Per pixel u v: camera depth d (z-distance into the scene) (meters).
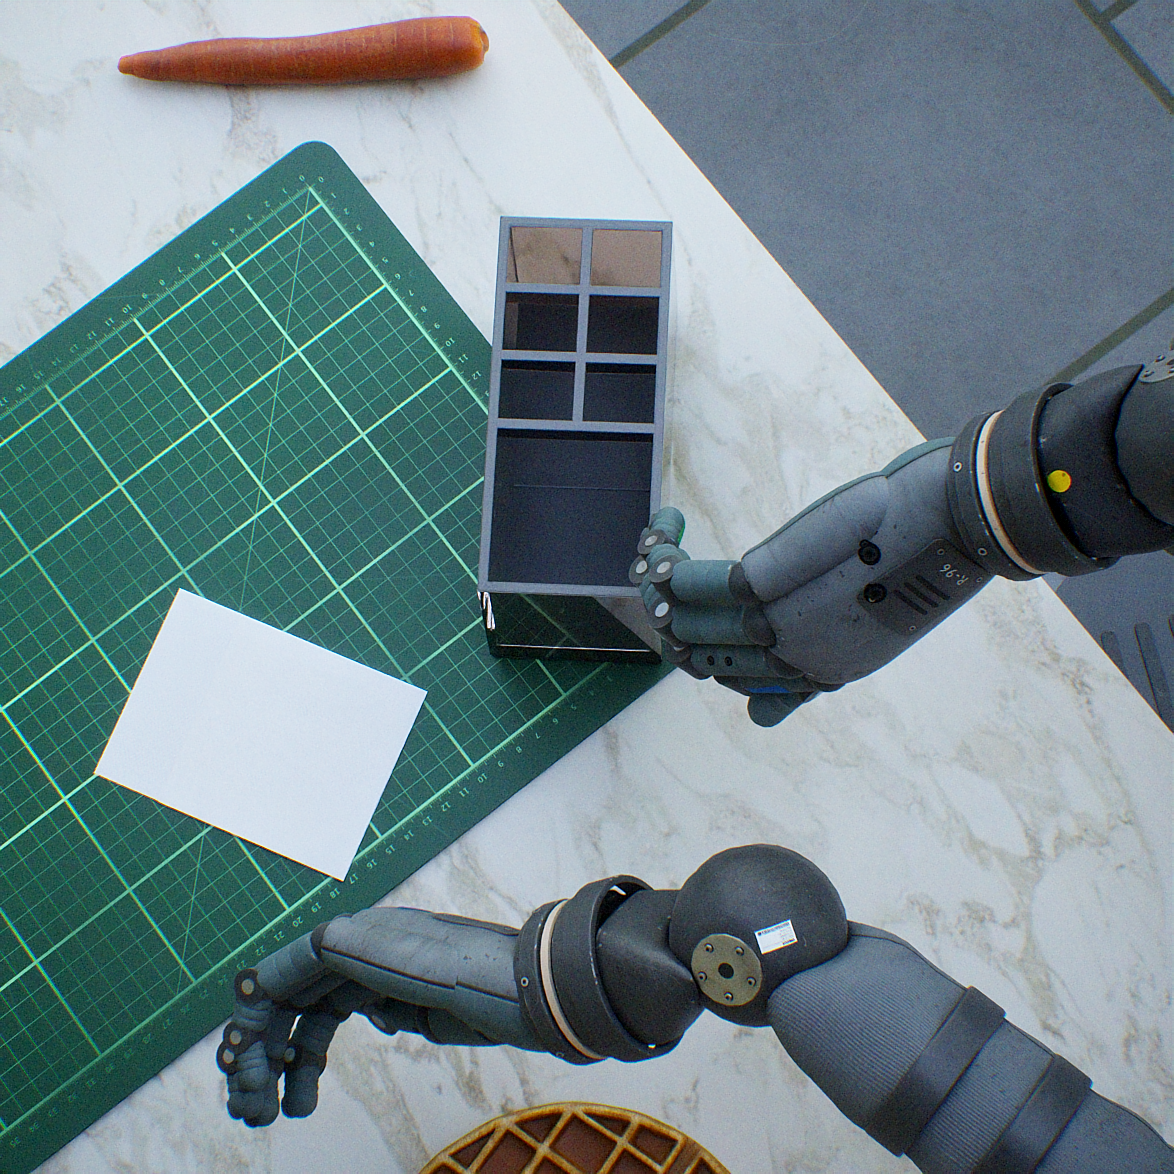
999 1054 0.930
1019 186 2.042
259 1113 1.084
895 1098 0.928
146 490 1.237
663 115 2.078
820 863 1.174
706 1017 1.162
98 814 1.201
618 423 1.117
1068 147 2.046
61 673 1.219
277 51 1.265
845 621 0.986
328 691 1.205
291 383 1.244
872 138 2.060
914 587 0.976
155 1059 1.173
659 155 1.261
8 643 1.224
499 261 1.139
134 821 1.199
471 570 1.215
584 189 1.259
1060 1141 0.919
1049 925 1.160
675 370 1.234
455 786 1.192
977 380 2.007
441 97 1.276
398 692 1.202
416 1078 1.165
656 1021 0.966
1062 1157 0.918
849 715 1.189
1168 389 0.899
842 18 2.086
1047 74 2.062
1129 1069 1.143
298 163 1.270
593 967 0.970
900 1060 0.928
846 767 1.184
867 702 1.190
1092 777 1.174
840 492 0.972
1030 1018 1.151
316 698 1.204
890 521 0.964
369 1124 1.162
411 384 1.239
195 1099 1.170
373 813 1.192
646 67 2.089
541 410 1.208
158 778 1.202
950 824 1.174
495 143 1.268
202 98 1.286
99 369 1.253
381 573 1.218
